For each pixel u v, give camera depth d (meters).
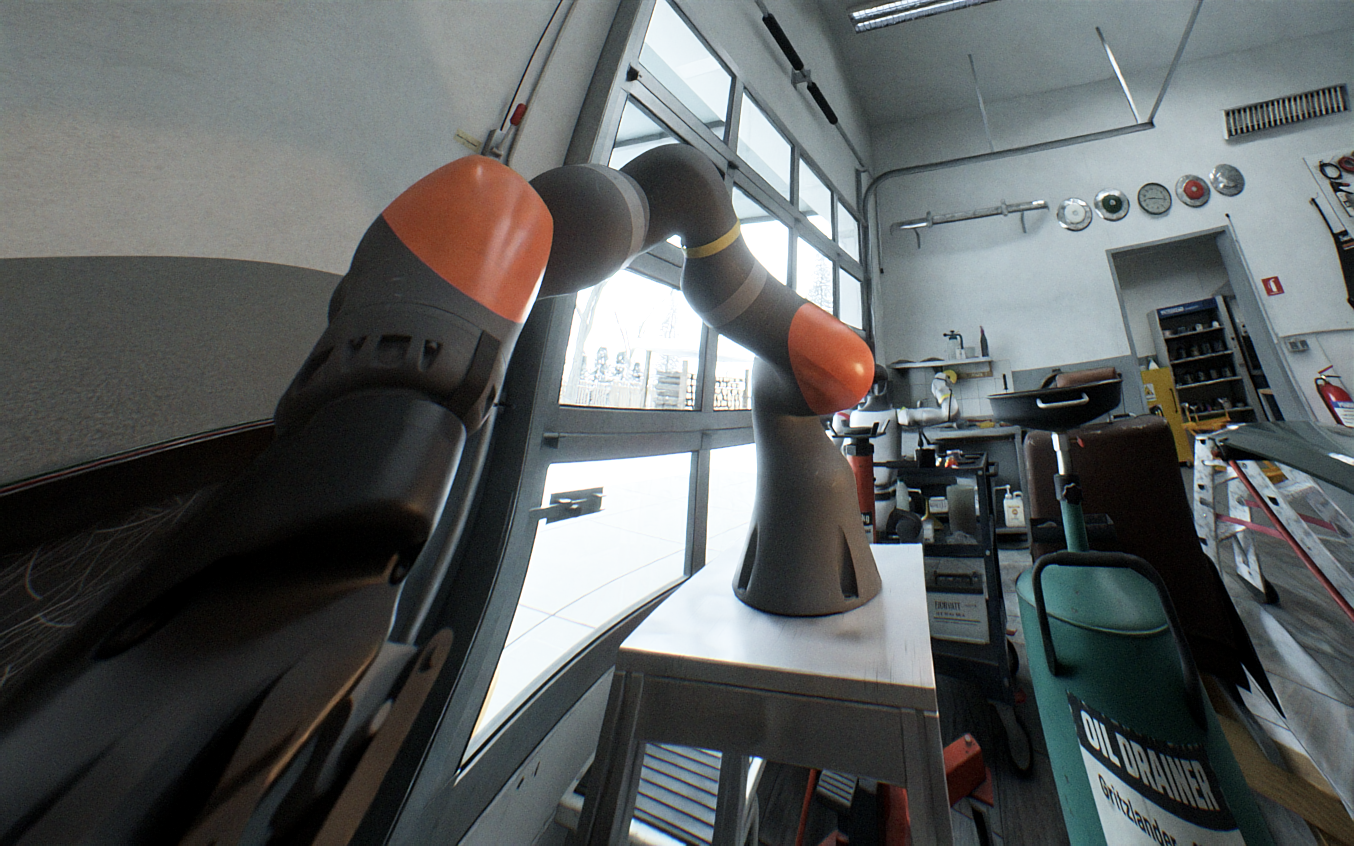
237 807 0.120
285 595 0.135
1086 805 0.724
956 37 4.495
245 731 0.122
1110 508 1.220
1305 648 1.635
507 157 0.995
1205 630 1.054
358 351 0.177
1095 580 0.862
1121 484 1.238
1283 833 1.139
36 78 0.445
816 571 0.516
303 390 0.165
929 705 0.357
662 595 0.979
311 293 0.567
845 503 0.605
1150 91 4.437
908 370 3.834
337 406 0.159
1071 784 0.746
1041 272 3.913
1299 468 1.078
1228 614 1.083
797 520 0.568
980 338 3.591
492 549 0.648
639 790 0.677
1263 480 1.695
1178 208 3.744
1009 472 3.112
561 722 0.720
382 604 0.148
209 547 0.128
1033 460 1.361
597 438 0.971
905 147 5.113
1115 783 0.703
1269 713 1.383
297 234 0.567
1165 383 4.498
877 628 0.450
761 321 0.676
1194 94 4.235
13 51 0.442
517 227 0.291
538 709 0.691
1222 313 4.714
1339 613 1.837
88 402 0.439
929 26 4.431
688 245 0.658
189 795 0.119
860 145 4.713
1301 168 3.457
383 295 0.198
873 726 0.357
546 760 0.697
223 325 0.496
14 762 0.110
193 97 0.507
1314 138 3.534
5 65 0.438
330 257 0.599
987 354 3.489
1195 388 4.661
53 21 0.457
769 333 0.675
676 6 1.820
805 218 2.688
